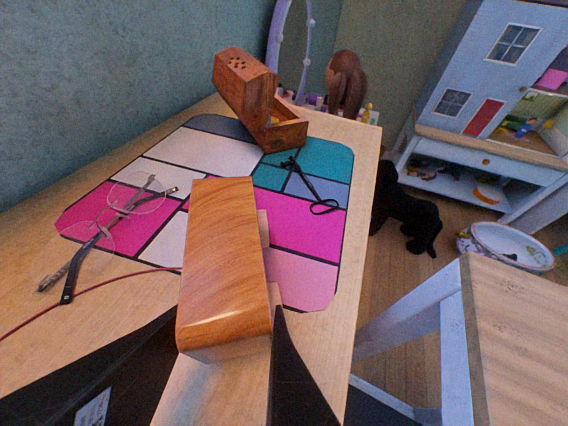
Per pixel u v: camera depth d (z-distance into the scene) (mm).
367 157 329
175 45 336
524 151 1186
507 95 1058
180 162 273
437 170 1609
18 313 150
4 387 125
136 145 289
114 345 73
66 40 219
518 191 1541
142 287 170
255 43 545
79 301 159
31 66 202
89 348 141
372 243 1287
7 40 185
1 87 189
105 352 70
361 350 438
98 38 243
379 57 1415
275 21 524
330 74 647
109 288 167
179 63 353
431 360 912
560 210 1223
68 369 63
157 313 159
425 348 940
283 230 219
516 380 144
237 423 125
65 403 53
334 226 229
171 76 346
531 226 1360
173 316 94
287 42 616
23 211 204
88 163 273
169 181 248
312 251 206
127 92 290
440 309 223
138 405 78
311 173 286
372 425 574
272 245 206
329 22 1152
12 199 218
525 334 165
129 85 290
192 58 374
